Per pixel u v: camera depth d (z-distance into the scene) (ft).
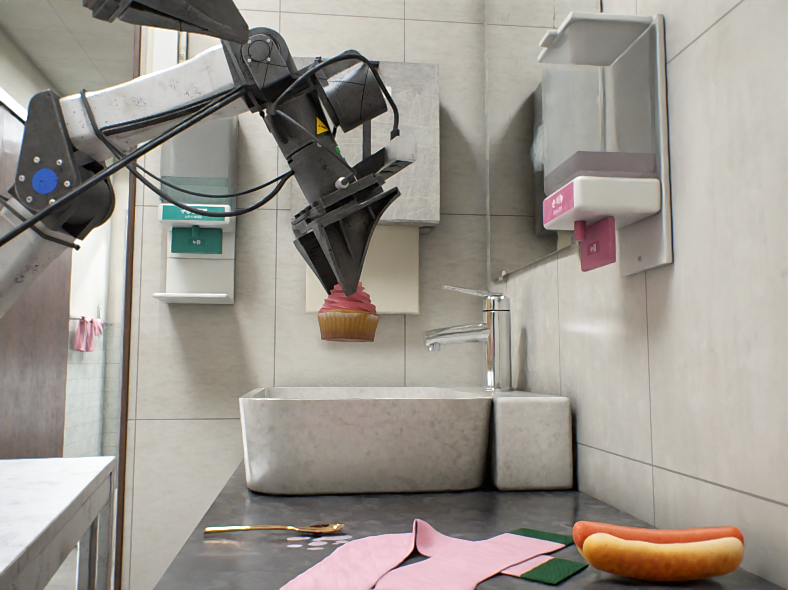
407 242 4.224
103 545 3.050
